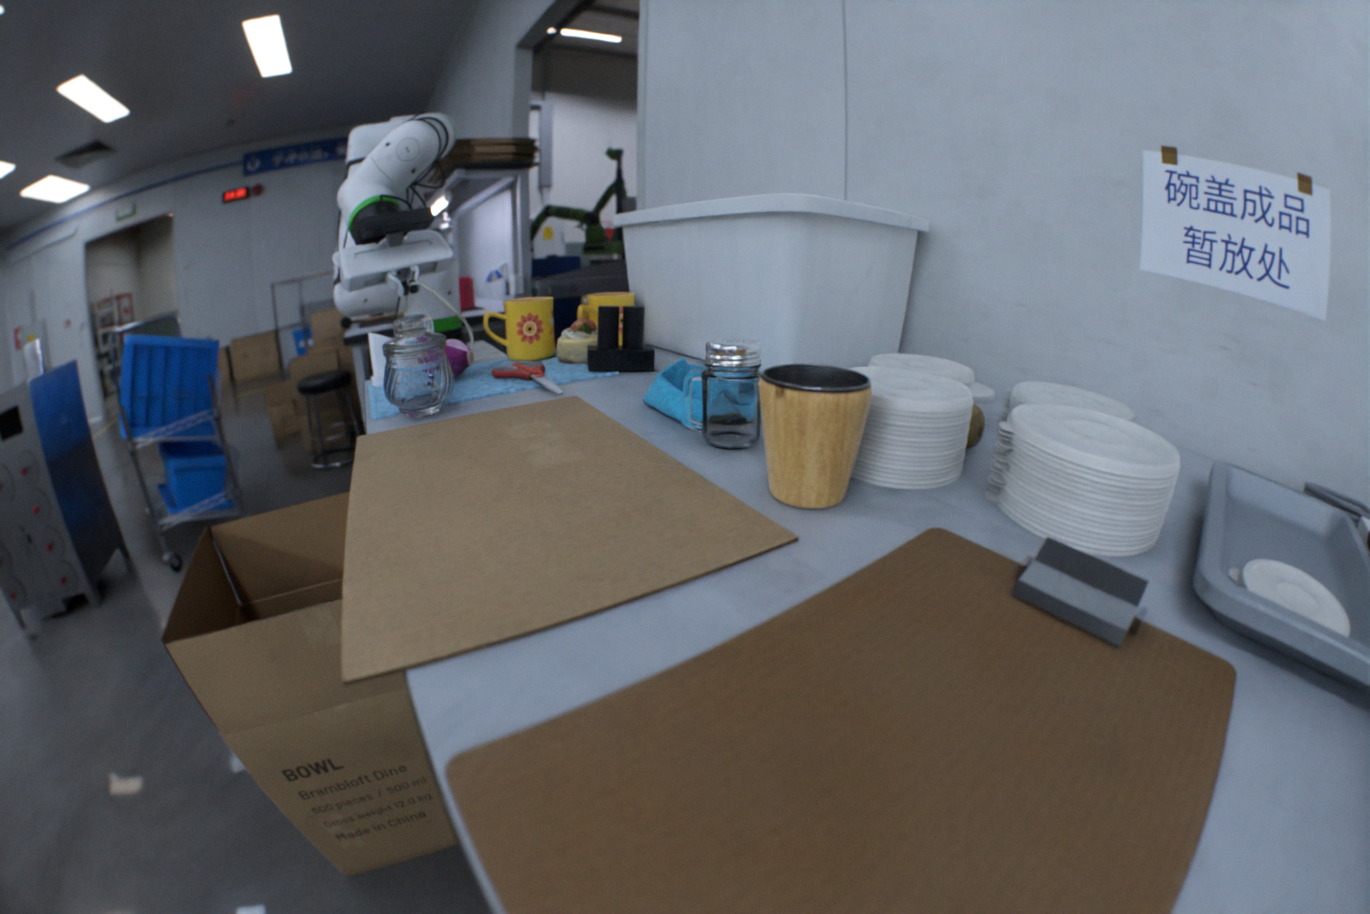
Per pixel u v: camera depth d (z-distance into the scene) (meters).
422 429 0.520
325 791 0.548
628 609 0.263
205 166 3.773
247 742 0.458
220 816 0.584
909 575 0.283
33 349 0.749
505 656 0.224
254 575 0.703
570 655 0.229
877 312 0.761
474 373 0.766
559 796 0.153
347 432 2.416
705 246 0.748
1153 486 0.270
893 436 0.390
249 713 0.458
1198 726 0.144
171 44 1.389
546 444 0.479
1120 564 0.281
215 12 1.394
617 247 3.498
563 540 0.320
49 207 2.078
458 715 0.187
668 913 0.114
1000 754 0.162
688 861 0.132
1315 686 0.131
